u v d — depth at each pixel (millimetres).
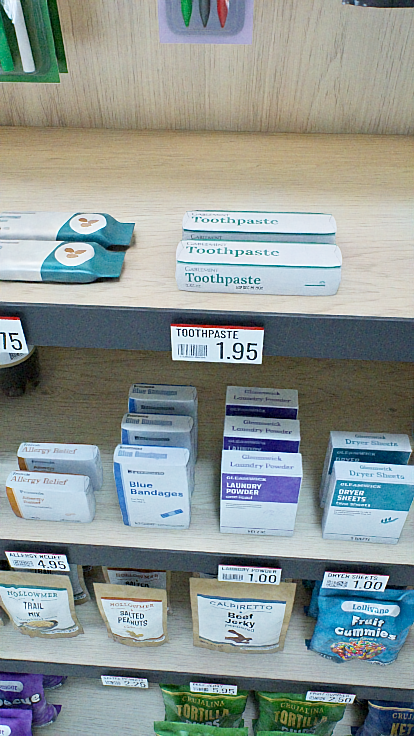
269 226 447
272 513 599
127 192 545
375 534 608
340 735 1042
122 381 798
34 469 646
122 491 593
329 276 413
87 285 436
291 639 845
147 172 575
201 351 420
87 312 412
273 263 409
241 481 568
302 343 417
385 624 747
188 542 620
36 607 783
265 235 444
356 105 625
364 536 612
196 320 410
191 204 527
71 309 412
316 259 413
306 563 603
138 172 575
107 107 645
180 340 415
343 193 541
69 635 845
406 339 408
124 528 633
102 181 561
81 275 428
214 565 618
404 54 590
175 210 519
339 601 734
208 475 683
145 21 588
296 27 582
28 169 582
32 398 776
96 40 602
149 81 624
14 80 529
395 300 421
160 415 609
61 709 1075
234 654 831
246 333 407
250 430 600
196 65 611
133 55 609
